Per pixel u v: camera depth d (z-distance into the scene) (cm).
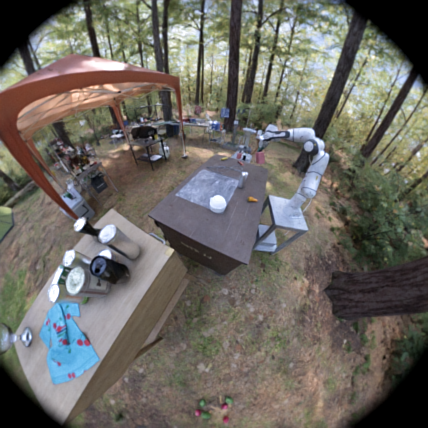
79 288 16.0
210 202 78.0
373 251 111.0
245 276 128.2
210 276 127.4
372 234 111.8
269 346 76.0
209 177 104.6
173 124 379.4
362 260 121.5
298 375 48.3
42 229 134.1
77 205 132.3
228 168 118.0
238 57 261.6
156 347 73.9
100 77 58.5
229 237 67.2
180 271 53.5
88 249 32.1
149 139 234.8
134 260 32.4
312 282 117.7
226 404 36.8
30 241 110.1
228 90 400.2
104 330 18.0
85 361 10.6
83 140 595.0
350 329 64.8
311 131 50.9
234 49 231.9
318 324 81.9
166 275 37.6
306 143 53.5
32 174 48.2
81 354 11.4
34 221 142.4
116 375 19.0
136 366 56.8
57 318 14.5
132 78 88.9
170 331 86.5
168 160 282.1
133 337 26.8
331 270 125.1
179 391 46.2
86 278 18.2
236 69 307.4
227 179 104.1
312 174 60.6
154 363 62.6
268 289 117.3
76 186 196.1
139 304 25.3
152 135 222.1
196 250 86.4
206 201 84.6
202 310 103.2
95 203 190.5
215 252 69.1
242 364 66.2
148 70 116.3
